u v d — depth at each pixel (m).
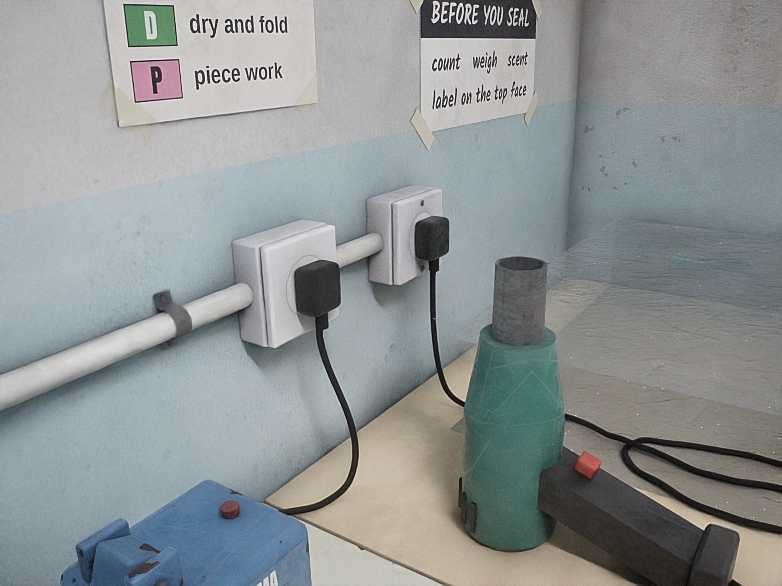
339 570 0.539
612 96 1.086
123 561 0.347
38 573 0.451
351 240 0.678
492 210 0.929
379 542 0.570
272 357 0.611
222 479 0.585
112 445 0.485
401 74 0.700
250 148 0.546
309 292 0.547
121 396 0.484
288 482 0.651
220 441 0.575
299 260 0.559
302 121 0.590
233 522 0.414
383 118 0.687
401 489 0.638
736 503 0.604
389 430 0.737
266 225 0.576
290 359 0.632
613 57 1.068
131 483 0.504
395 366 0.790
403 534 0.579
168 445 0.528
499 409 0.515
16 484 0.428
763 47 0.949
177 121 0.484
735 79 0.981
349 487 0.642
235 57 0.514
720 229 1.051
